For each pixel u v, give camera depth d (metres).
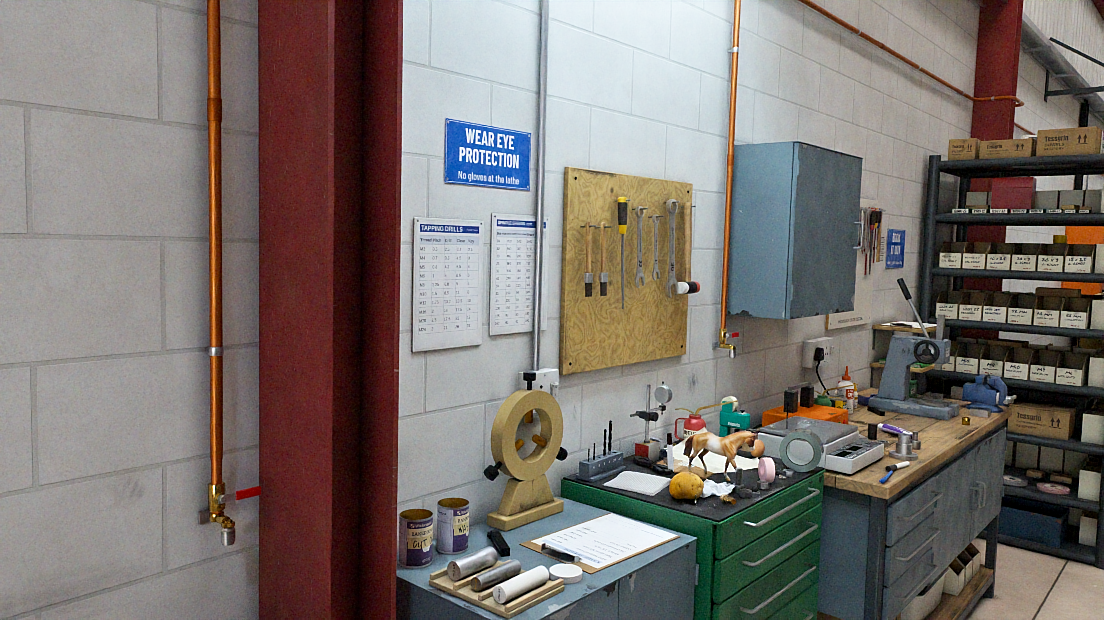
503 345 2.074
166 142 1.395
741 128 2.961
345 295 1.551
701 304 2.831
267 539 1.560
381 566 1.569
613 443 2.481
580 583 1.682
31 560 1.283
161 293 1.406
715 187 2.847
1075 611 3.662
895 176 4.289
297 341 1.463
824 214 2.980
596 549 1.861
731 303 2.952
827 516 2.615
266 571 1.567
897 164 4.300
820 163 2.916
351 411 1.581
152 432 1.411
